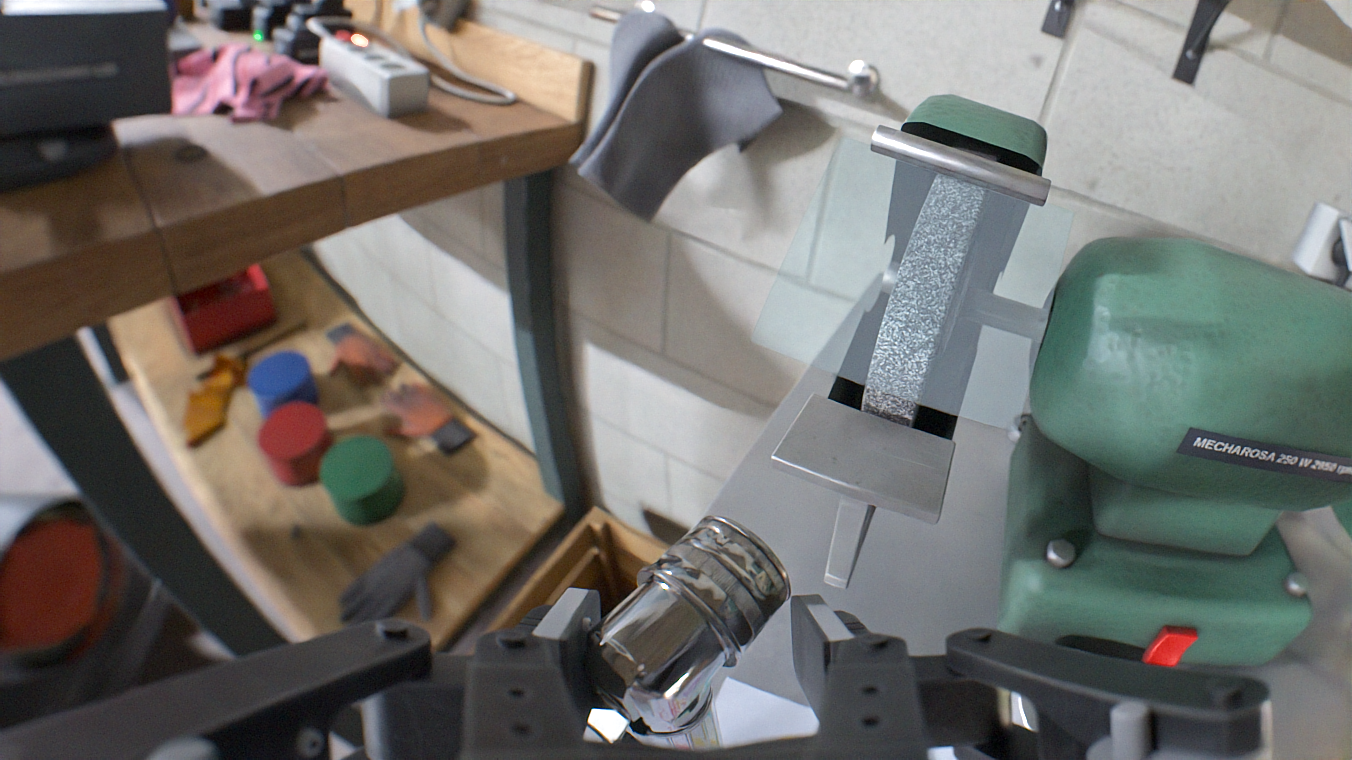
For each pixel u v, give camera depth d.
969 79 0.518
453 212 0.593
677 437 0.661
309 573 0.242
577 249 0.591
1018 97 0.520
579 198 0.571
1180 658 0.212
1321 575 0.301
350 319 0.639
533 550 0.564
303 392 0.409
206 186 0.117
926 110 0.199
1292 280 0.233
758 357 0.612
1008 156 0.301
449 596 0.386
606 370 0.640
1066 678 0.060
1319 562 0.314
